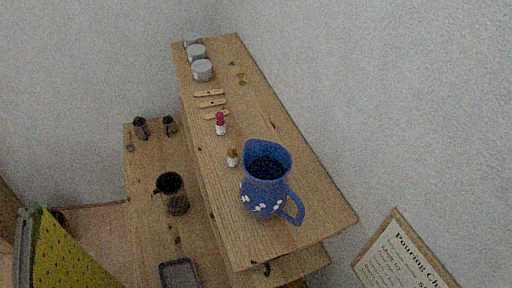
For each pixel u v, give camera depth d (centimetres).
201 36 157.4
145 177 127.7
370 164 49.5
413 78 39.0
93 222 167.9
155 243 97.0
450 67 32.8
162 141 150.2
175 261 88.1
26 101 132.4
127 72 149.3
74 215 169.3
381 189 46.4
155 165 135.1
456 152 31.6
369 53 48.2
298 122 78.5
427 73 36.5
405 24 39.8
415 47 38.4
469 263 26.1
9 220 128.9
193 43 111.6
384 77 45.0
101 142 160.6
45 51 127.7
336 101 59.4
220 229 50.9
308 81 70.5
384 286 42.0
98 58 140.2
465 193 29.4
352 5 51.3
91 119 151.9
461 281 26.4
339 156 59.7
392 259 40.8
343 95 56.7
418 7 37.2
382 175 46.2
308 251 68.1
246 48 117.0
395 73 42.5
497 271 21.2
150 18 142.8
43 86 133.6
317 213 54.5
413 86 39.1
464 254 27.4
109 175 173.4
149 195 118.6
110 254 147.7
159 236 100.3
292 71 78.6
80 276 45.1
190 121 79.4
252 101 88.2
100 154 163.8
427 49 36.3
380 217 46.5
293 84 78.9
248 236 49.7
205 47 115.3
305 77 71.8
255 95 90.8
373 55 47.2
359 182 53.0
